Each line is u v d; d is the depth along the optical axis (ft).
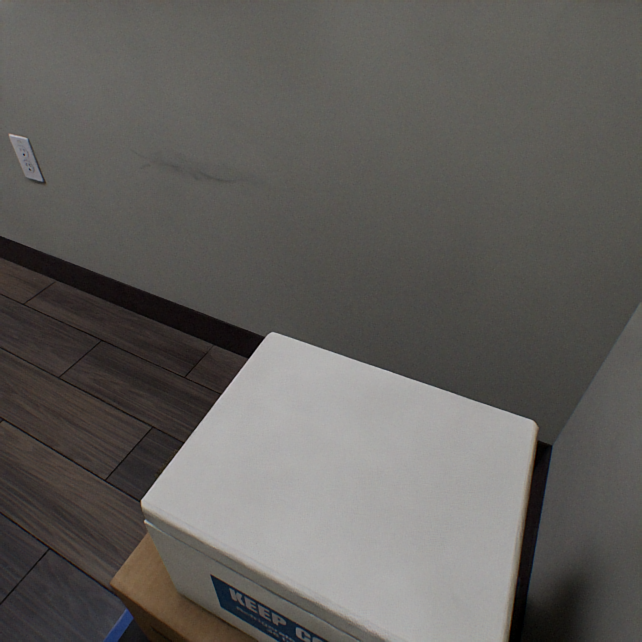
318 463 1.292
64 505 3.182
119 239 4.056
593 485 2.012
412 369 3.269
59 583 2.823
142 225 3.788
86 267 4.604
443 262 2.659
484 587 1.054
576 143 2.007
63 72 3.221
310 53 2.331
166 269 3.980
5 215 4.783
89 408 3.776
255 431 1.372
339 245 2.946
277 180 2.884
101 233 4.136
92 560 2.916
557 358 2.662
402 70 2.172
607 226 2.137
